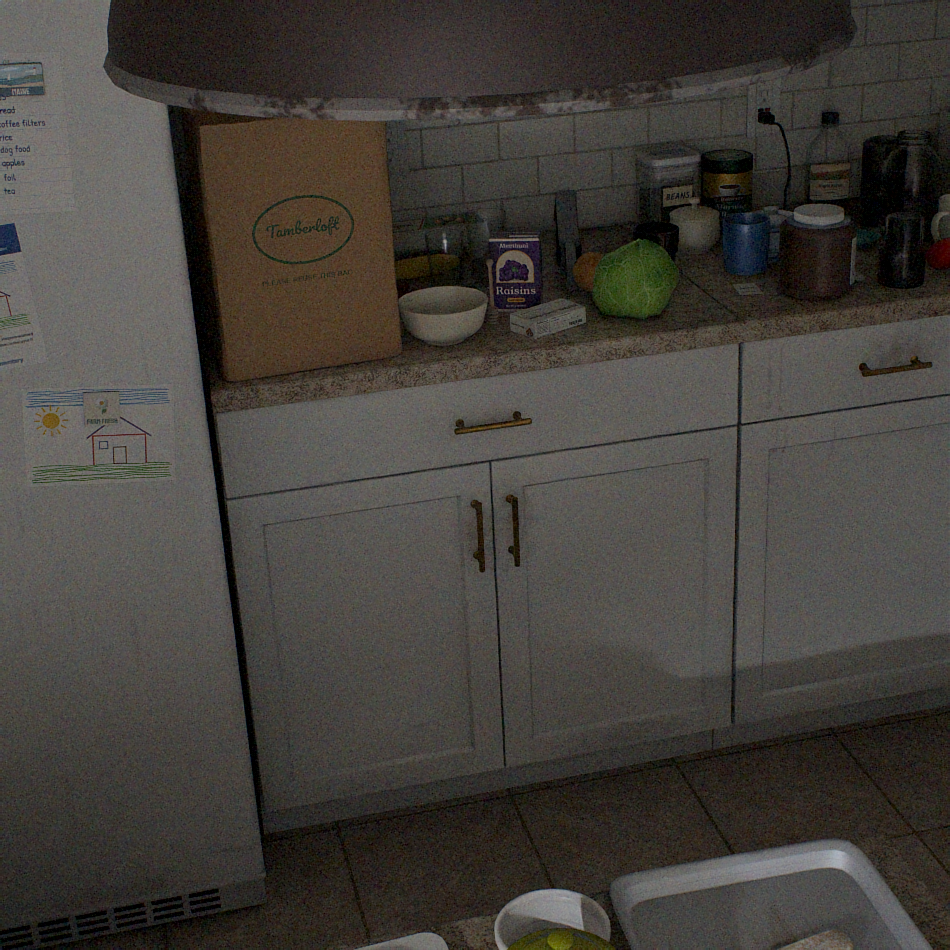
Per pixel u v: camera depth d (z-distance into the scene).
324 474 2.563
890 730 3.133
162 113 2.126
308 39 0.448
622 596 2.804
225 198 2.361
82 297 2.195
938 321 2.729
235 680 2.494
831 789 2.967
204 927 2.699
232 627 2.462
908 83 3.220
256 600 2.623
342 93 0.449
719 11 0.457
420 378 2.530
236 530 2.564
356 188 2.418
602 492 2.711
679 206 3.059
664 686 2.904
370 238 2.457
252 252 2.407
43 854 2.532
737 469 2.764
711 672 2.907
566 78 0.444
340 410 2.526
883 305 2.682
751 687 2.943
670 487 2.739
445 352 2.560
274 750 2.746
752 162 3.082
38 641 2.384
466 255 3.047
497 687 2.806
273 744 2.741
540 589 2.757
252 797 2.590
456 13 0.438
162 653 2.442
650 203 3.062
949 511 2.904
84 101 2.093
